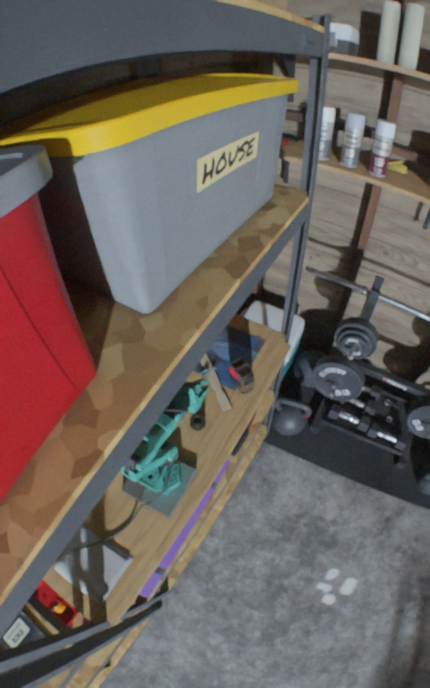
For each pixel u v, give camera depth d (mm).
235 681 887
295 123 1161
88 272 421
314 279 1778
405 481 1517
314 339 2141
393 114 856
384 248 1394
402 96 837
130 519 700
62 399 316
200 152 338
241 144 408
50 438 314
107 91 445
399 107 878
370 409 1676
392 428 1674
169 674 906
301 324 1781
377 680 807
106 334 408
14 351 227
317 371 1601
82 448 309
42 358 264
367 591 1154
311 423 1795
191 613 1138
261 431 1680
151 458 602
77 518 294
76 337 304
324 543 1355
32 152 167
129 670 902
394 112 848
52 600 786
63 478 285
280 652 986
